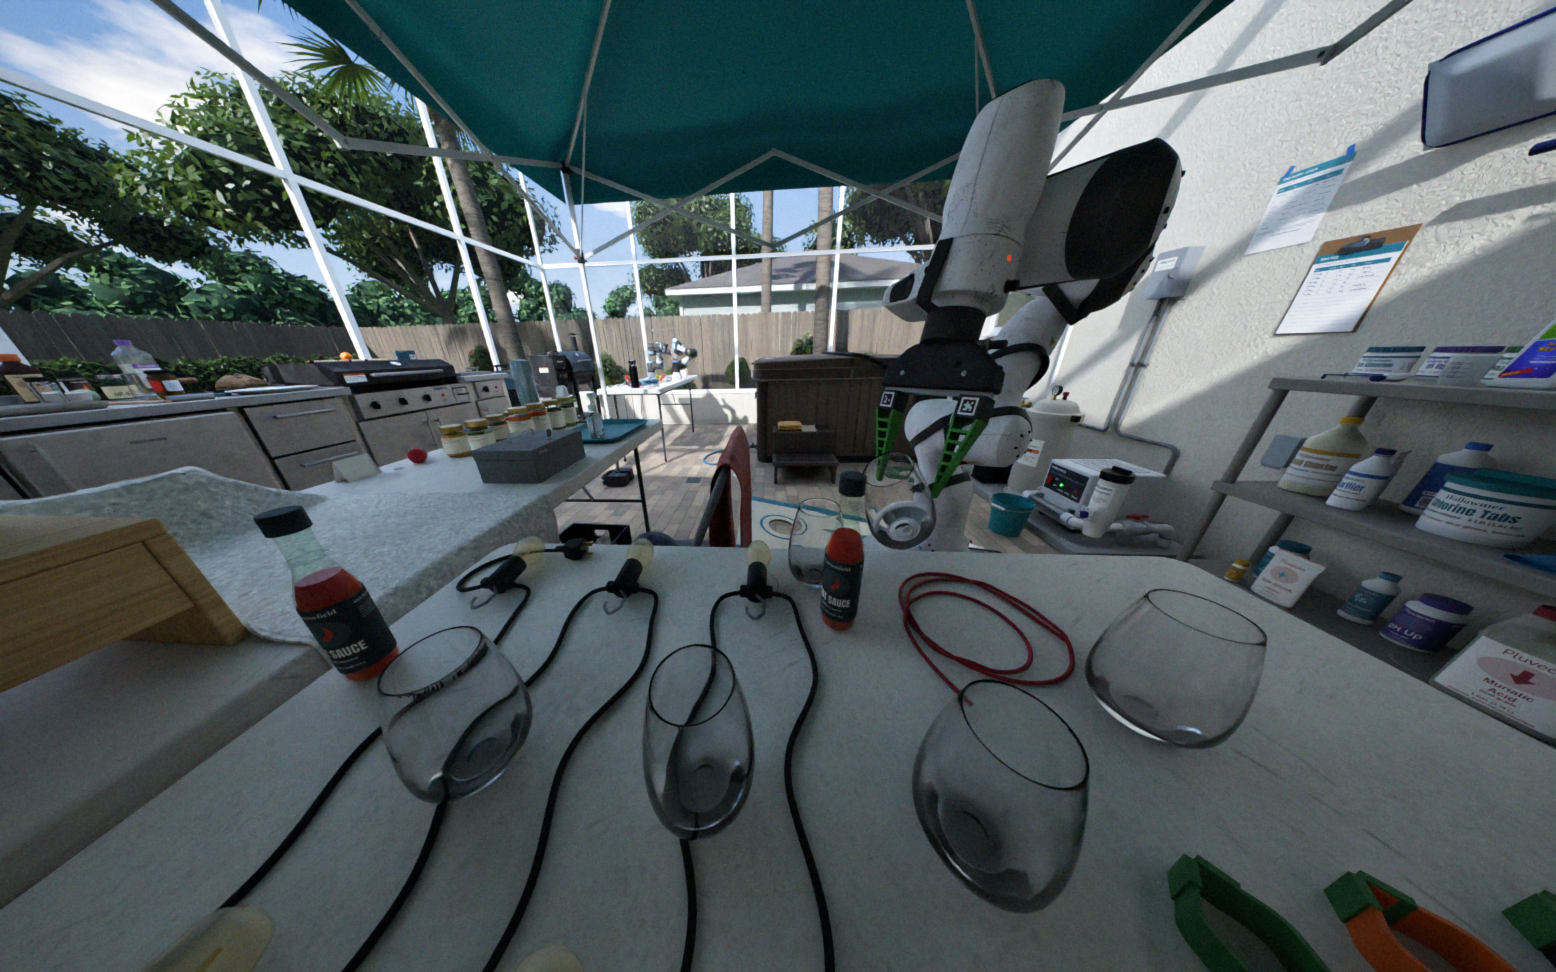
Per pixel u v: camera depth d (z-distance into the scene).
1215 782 0.258
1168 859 0.221
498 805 0.256
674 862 0.225
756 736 0.297
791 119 1.941
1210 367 1.740
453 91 1.490
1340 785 0.254
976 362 0.337
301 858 0.232
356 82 5.505
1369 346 1.279
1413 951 0.186
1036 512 2.218
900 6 1.460
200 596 0.384
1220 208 1.707
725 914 0.204
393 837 0.241
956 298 0.343
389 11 1.223
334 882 0.221
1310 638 0.378
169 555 0.364
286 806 0.259
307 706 0.334
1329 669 0.342
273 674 0.372
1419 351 1.101
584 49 1.591
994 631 0.399
